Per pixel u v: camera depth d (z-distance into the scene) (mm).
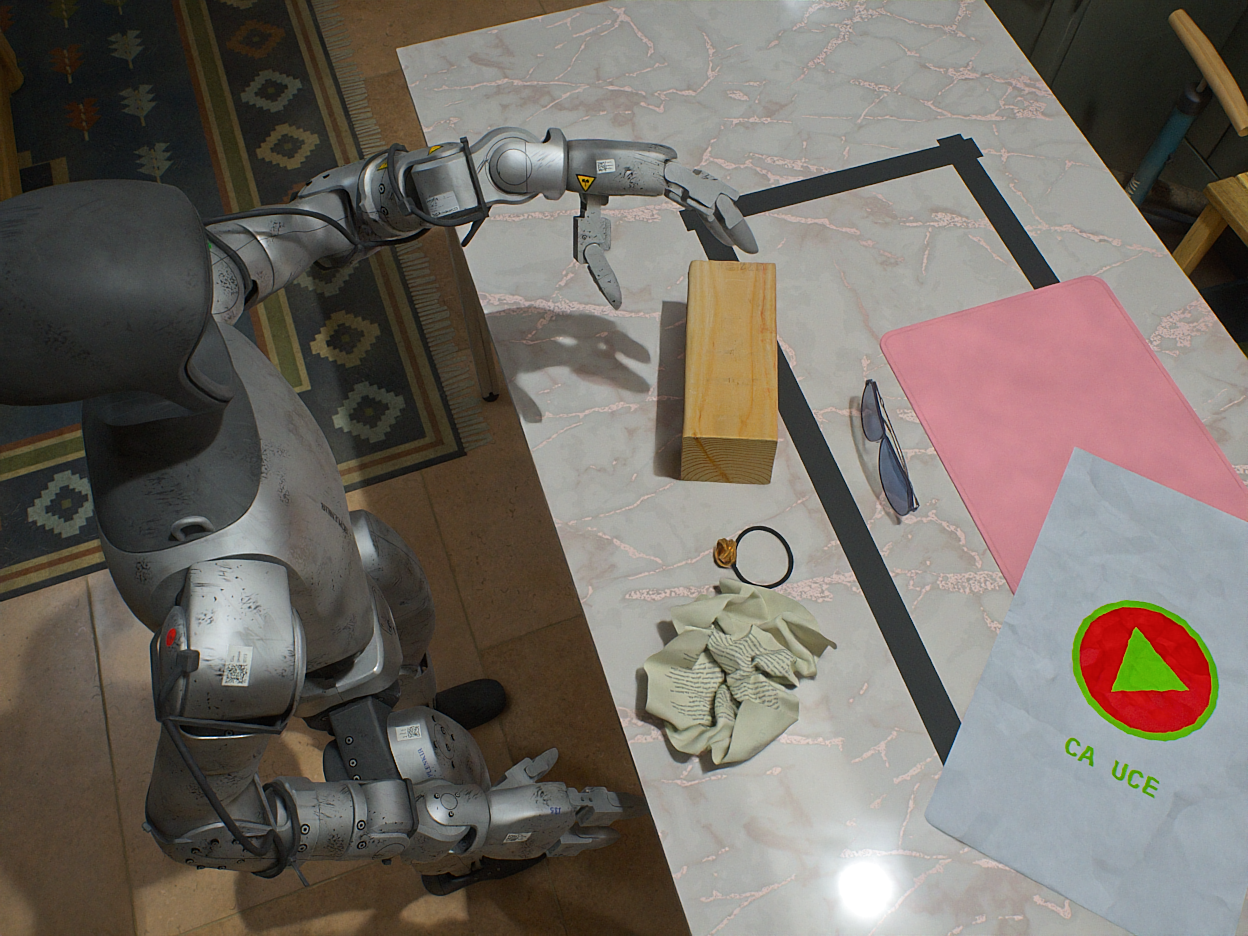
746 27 1344
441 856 875
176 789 677
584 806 935
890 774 907
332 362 2046
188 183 2262
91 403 670
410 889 1603
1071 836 881
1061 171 1228
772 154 1242
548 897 1597
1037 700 935
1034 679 944
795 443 1059
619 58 1319
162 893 1601
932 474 1043
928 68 1309
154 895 1600
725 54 1321
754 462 996
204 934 1574
